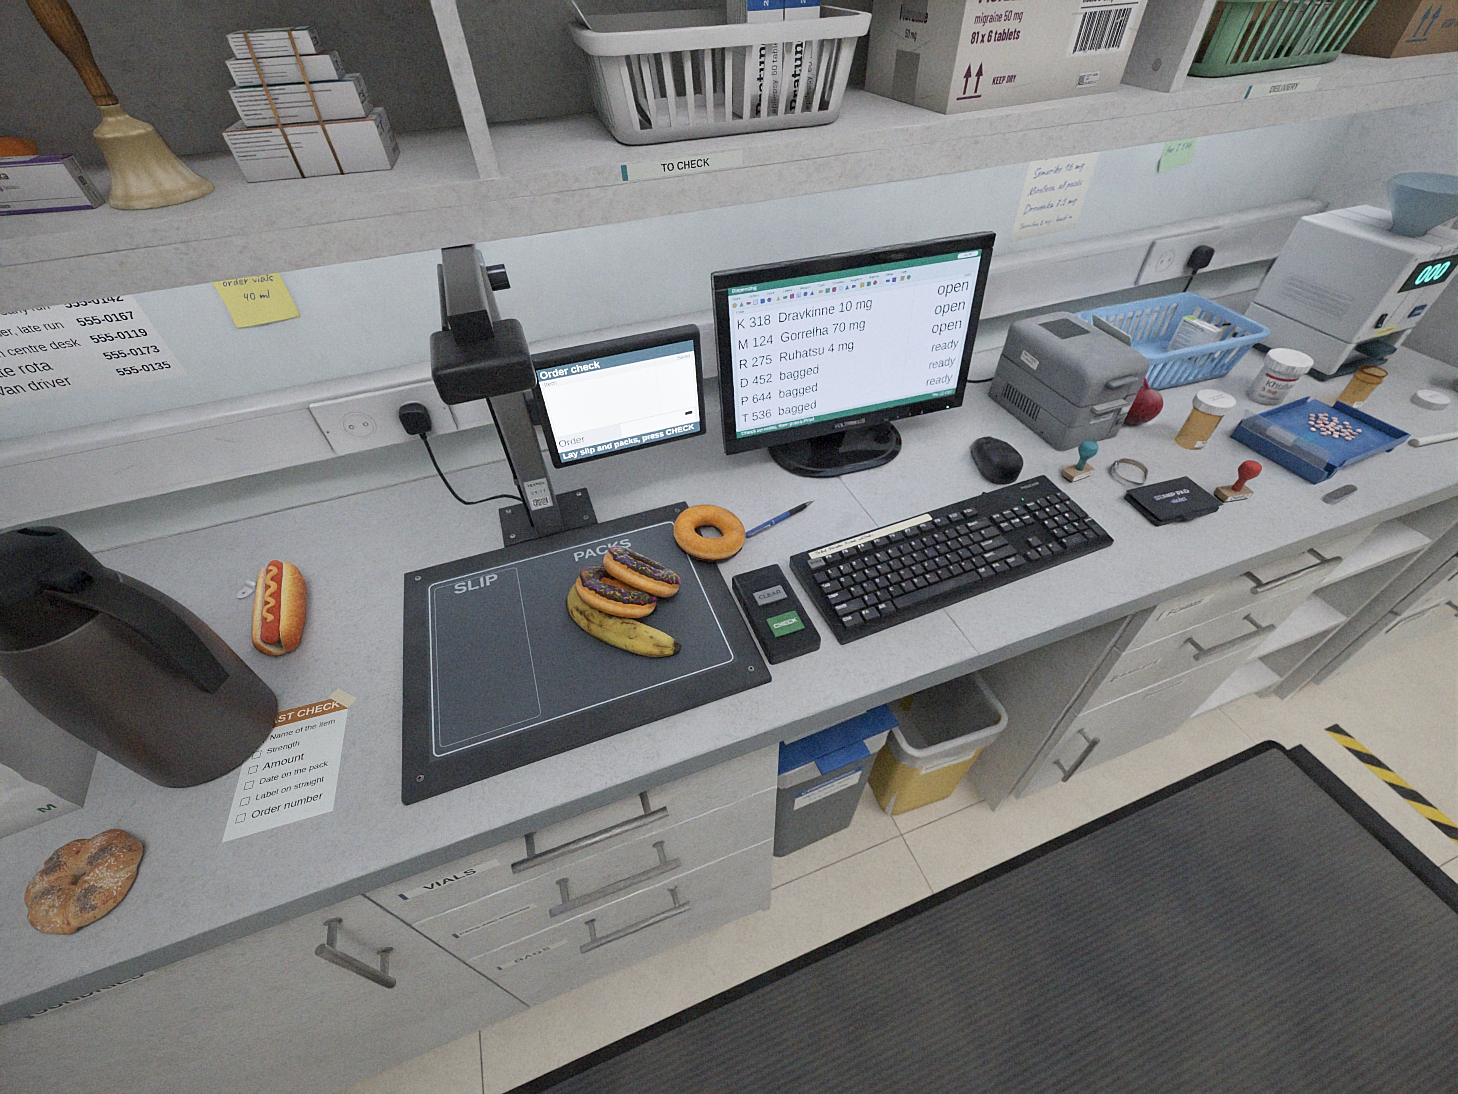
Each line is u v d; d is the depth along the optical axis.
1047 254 1.141
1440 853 1.436
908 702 1.703
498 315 0.689
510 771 0.673
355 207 0.563
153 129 0.541
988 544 0.864
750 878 1.125
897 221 1.035
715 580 0.846
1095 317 1.136
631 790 0.680
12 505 0.812
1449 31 0.902
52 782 0.636
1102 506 0.948
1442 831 1.469
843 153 0.682
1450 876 1.402
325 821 0.640
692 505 0.976
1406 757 1.599
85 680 0.542
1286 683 1.700
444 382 0.498
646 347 0.761
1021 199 1.088
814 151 0.670
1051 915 1.363
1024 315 1.272
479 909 0.808
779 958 1.326
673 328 0.773
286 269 0.576
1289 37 0.826
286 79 0.564
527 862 0.687
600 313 0.963
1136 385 0.993
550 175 0.600
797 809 1.269
